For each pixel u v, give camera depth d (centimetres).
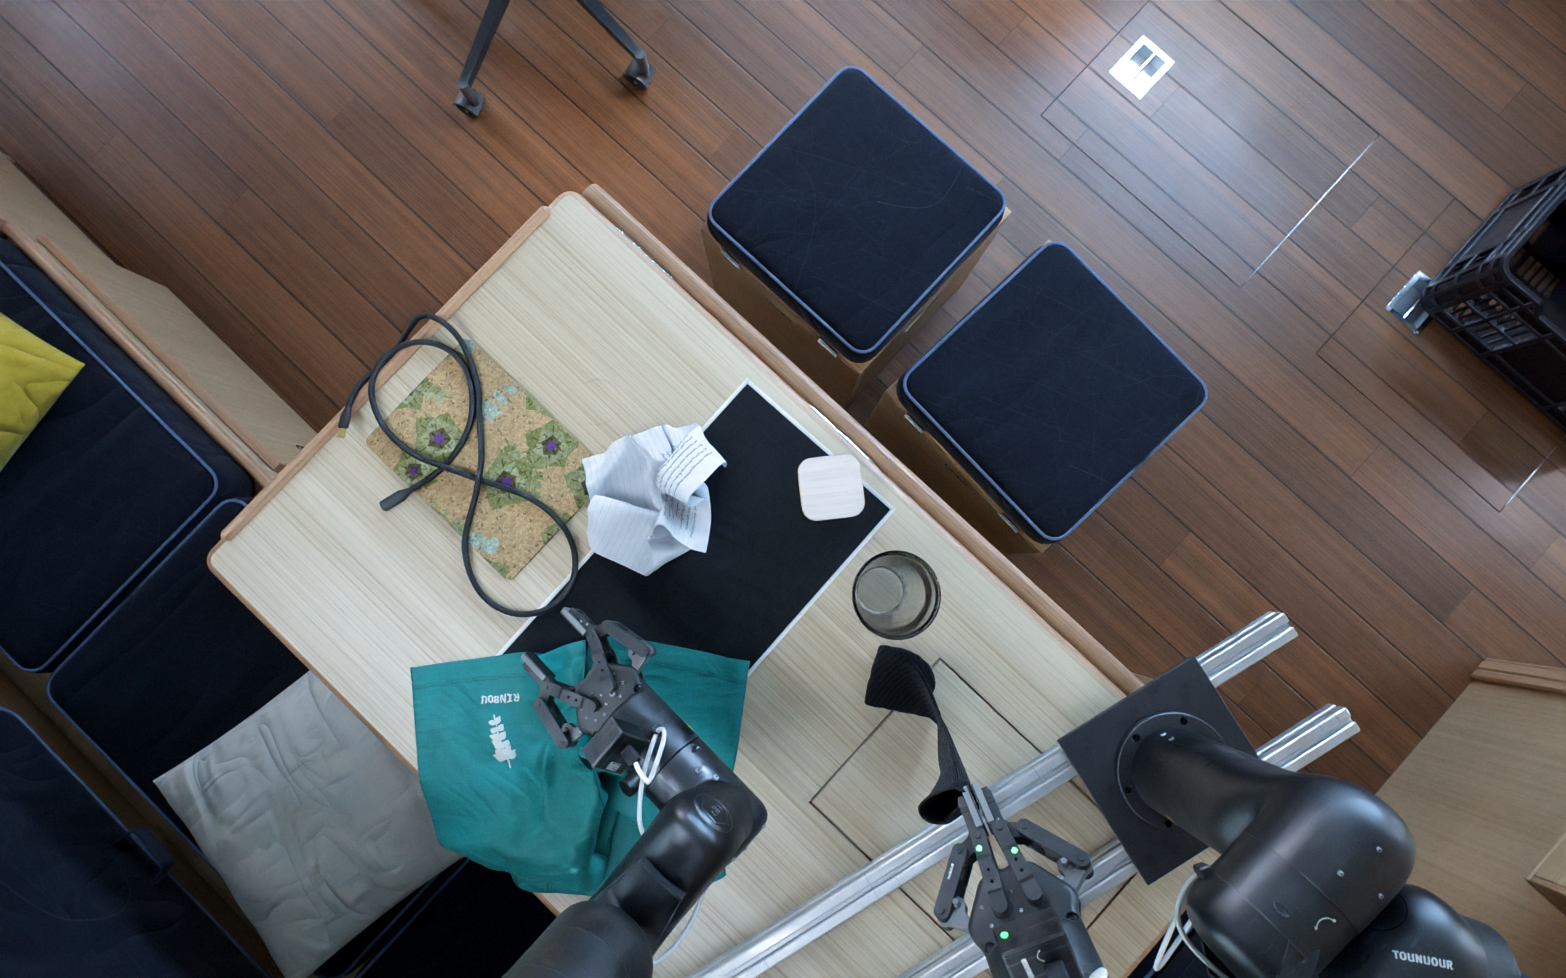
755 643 99.0
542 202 181.0
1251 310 177.6
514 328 103.0
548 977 55.3
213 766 119.9
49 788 119.3
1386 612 171.9
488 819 96.0
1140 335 133.4
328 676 99.6
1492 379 175.8
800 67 183.1
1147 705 94.8
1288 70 182.0
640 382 102.3
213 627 129.7
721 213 135.8
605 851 96.6
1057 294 133.7
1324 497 174.0
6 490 131.6
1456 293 167.0
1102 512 174.2
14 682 146.6
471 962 125.1
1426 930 64.8
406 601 100.2
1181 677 95.0
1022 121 181.6
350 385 178.0
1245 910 64.1
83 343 134.8
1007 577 102.7
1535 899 128.2
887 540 100.3
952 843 94.3
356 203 181.4
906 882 96.9
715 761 84.0
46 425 132.5
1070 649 99.1
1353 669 171.0
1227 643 97.7
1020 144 181.2
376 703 99.2
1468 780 153.7
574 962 57.0
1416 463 174.5
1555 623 171.4
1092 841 97.1
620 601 99.6
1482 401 175.4
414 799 119.0
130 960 107.7
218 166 182.4
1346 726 95.1
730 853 74.2
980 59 182.9
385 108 183.2
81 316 141.3
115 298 148.7
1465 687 170.5
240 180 182.1
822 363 154.1
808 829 97.5
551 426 101.4
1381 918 67.0
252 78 184.1
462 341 101.3
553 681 90.2
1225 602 172.4
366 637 99.9
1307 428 175.3
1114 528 173.9
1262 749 96.8
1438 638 171.3
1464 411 175.3
